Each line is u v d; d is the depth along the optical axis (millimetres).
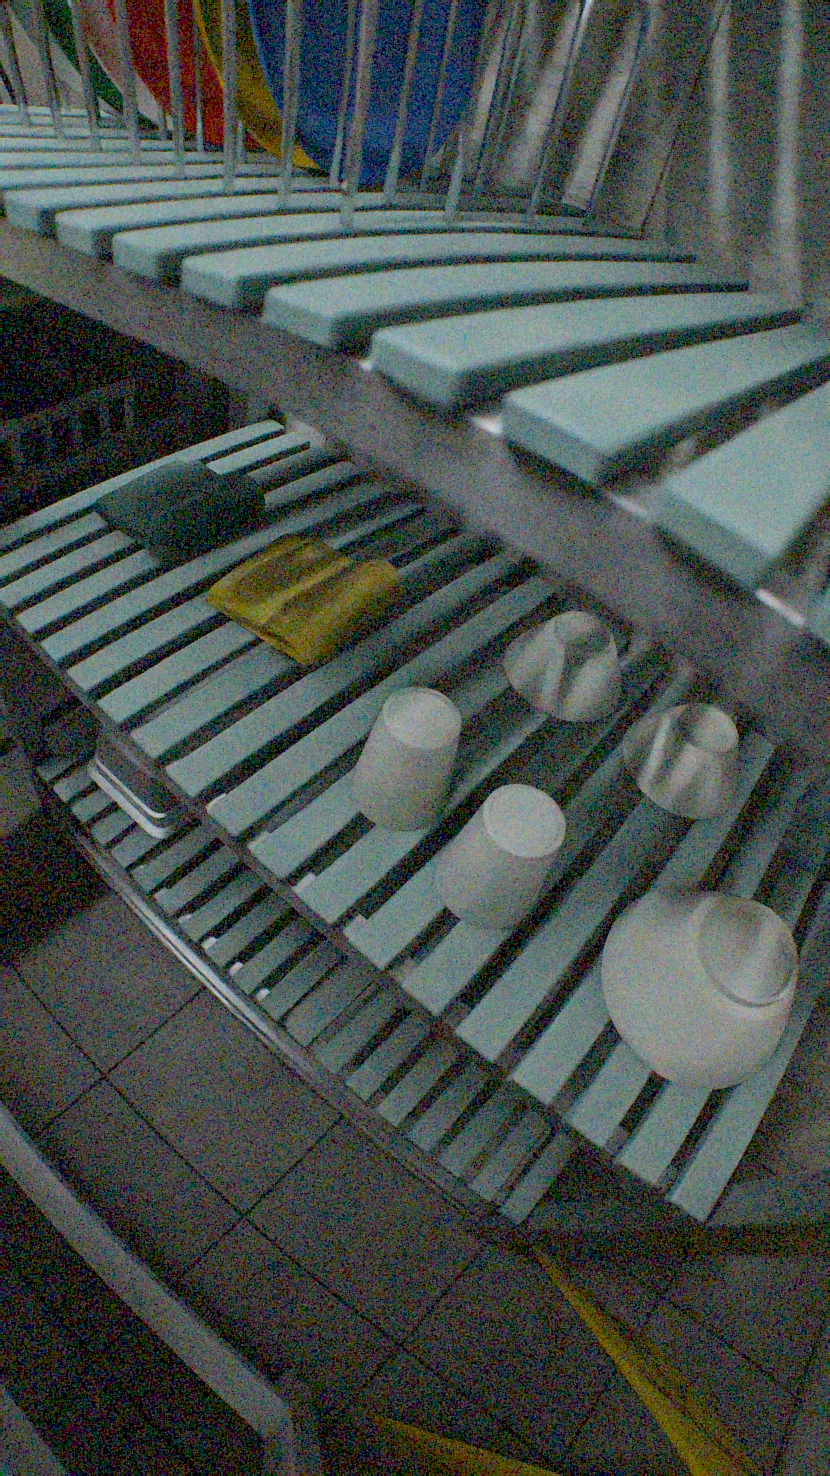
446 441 185
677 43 351
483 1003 438
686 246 429
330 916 453
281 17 249
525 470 175
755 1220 328
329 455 782
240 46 274
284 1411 571
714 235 412
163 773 518
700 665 176
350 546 692
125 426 803
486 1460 503
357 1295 827
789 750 647
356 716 555
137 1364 712
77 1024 977
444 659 612
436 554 701
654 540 163
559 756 572
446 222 289
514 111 433
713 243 416
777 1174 1024
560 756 572
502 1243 906
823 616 139
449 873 460
